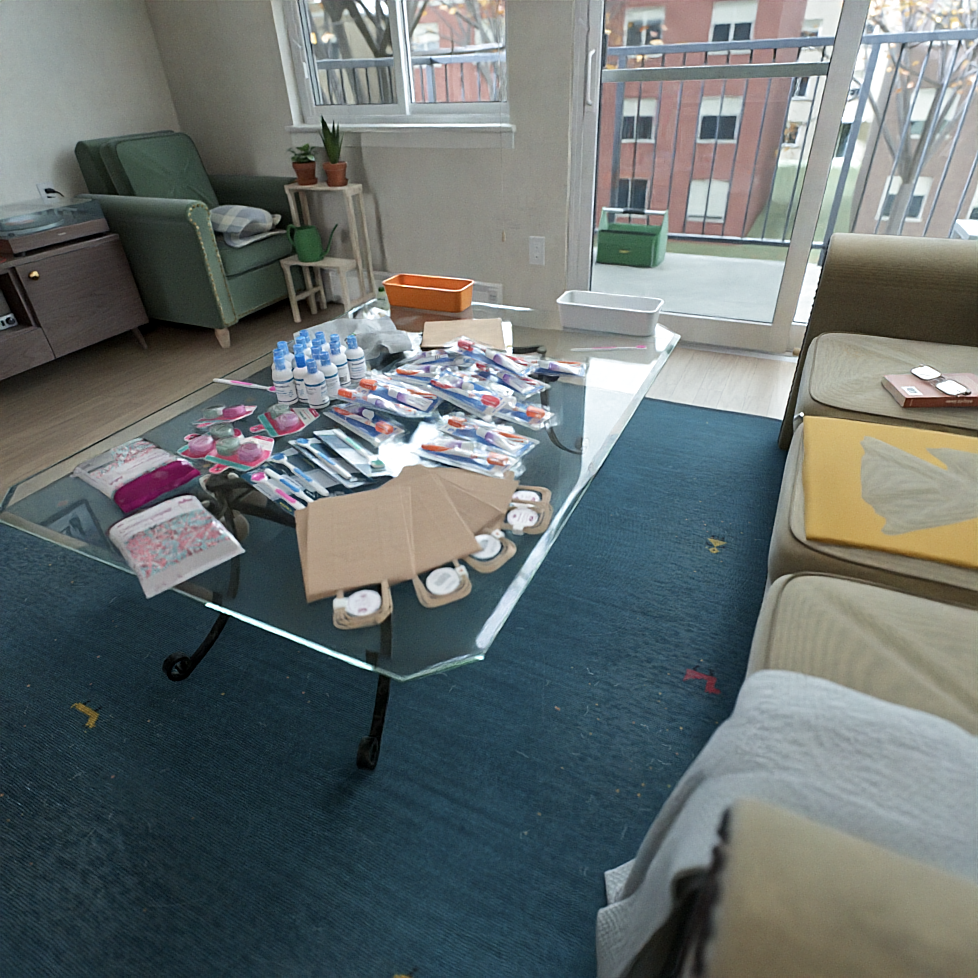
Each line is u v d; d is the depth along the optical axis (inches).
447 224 111.63
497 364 53.54
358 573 34.99
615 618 54.67
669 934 27.85
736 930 13.92
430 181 108.80
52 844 40.35
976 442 45.28
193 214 98.92
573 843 39.17
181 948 35.26
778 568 38.63
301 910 36.64
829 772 24.21
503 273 111.87
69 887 38.13
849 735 25.14
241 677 50.92
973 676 28.45
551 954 34.37
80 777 44.16
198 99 120.61
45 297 95.25
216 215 108.52
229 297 108.64
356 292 125.85
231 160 124.69
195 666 51.15
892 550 36.05
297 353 54.55
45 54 102.48
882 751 24.73
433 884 37.53
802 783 23.30
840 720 25.92
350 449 46.63
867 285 62.32
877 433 46.78
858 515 38.36
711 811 24.18
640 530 64.63
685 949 20.67
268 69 111.04
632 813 40.57
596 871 37.77
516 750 44.59
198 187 116.98
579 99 93.14
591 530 64.94
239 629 55.31
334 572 35.16
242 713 48.05
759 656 31.16
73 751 45.89
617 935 32.04
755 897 14.34
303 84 112.78
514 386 52.15
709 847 22.88
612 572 59.55
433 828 40.27
